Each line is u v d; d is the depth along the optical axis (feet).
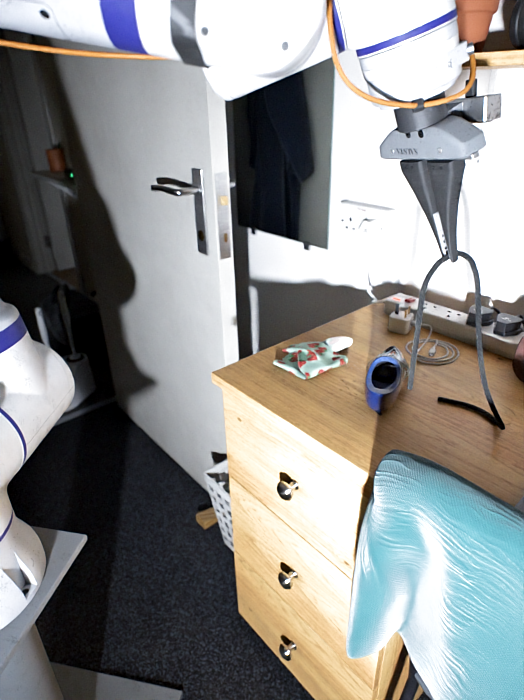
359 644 1.936
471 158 1.668
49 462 5.962
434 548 1.704
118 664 3.842
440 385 2.796
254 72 1.173
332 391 2.770
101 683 3.681
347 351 3.180
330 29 1.440
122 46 1.277
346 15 1.511
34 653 2.565
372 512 1.877
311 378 2.898
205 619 4.149
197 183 3.661
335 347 3.124
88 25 1.215
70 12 1.190
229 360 4.250
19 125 10.771
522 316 3.321
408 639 2.094
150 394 5.835
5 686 2.457
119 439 6.321
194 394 4.900
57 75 5.001
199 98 3.350
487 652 1.650
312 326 4.990
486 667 1.667
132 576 4.534
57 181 7.154
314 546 2.809
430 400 2.667
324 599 2.914
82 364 6.989
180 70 3.414
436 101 1.642
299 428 2.478
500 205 3.199
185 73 3.381
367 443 2.362
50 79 7.953
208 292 4.069
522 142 2.982
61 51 1.535
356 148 3.905
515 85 2.913
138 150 4.216
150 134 3.984
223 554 4.723
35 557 2.327
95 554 4.760
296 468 2.692
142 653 3.912
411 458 1.796
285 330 5.350
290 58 1.150
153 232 4.480
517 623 1.558
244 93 1.737
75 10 1.183
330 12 1.433
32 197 11.395
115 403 7.051
